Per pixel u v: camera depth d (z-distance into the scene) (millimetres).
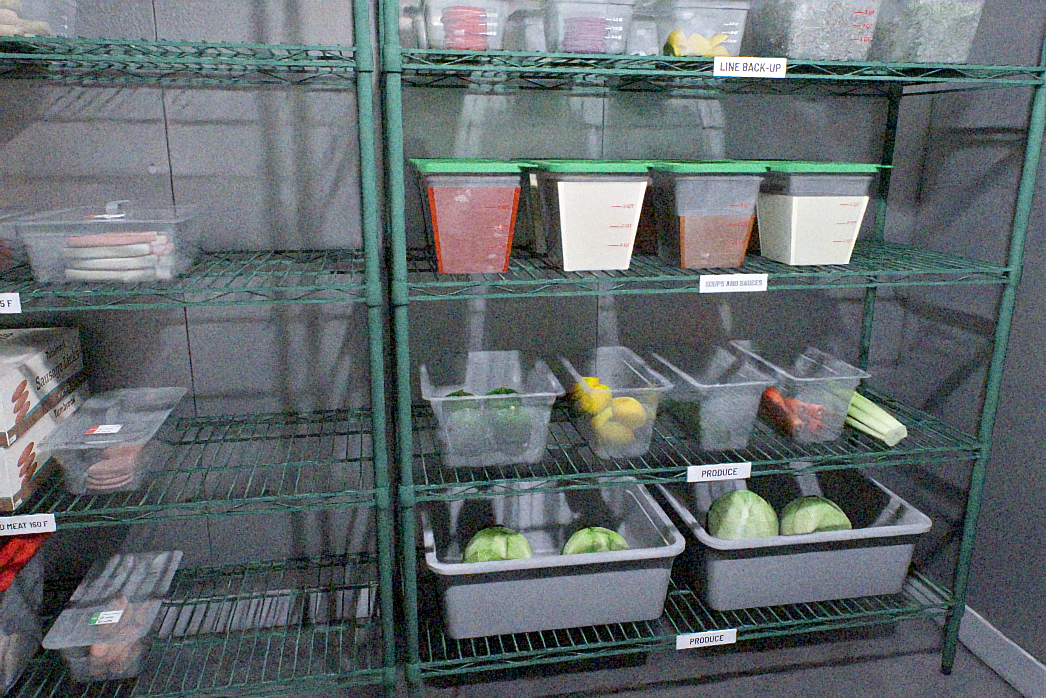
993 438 1775
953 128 1856
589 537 1706
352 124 1681
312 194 1701
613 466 2009
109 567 1823
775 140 1871
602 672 1773
